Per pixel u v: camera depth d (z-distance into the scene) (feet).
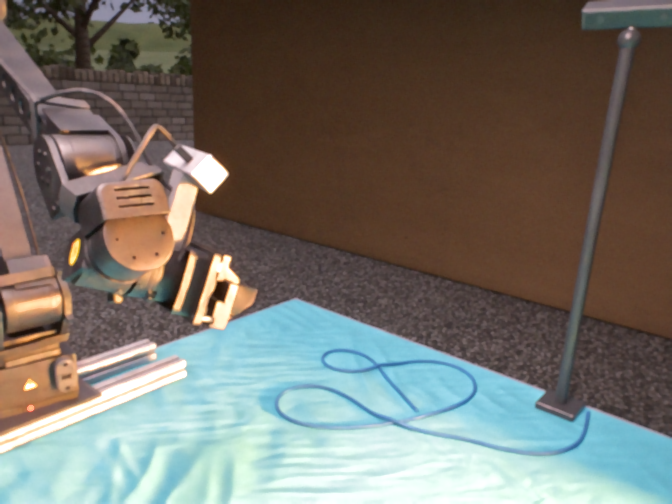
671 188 9.685
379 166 13.402
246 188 16.557
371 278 12.587
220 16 15.875
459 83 11.736
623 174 10.107
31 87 1.858
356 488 2.275
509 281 11.857
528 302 11.620
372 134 13.357
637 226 10.123
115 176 1.603
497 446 2.574
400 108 12.740
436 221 12.698
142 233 1.482
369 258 14.110
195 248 1.799
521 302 11.597
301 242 15.253
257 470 2.350
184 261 1.737
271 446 2.510
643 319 10.354
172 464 2.361
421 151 12.604
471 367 3.348
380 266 13.502
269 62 15.024
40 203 18.184
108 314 9.910
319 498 2.209
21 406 2.468
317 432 2.630
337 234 14.647
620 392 8.184
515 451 2.551
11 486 2.199
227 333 3.627
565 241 10.968
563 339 9.895
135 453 2.420
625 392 8.193
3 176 2.448
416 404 2.913
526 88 10.893
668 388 8.388
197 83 17.057
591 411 2.947
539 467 2.473
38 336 2.466
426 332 9.862
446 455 2.515
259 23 14.987
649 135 9.742
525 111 10.985
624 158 10.049
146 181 1.497
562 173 10.763
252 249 14.343
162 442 2.501
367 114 13.341
